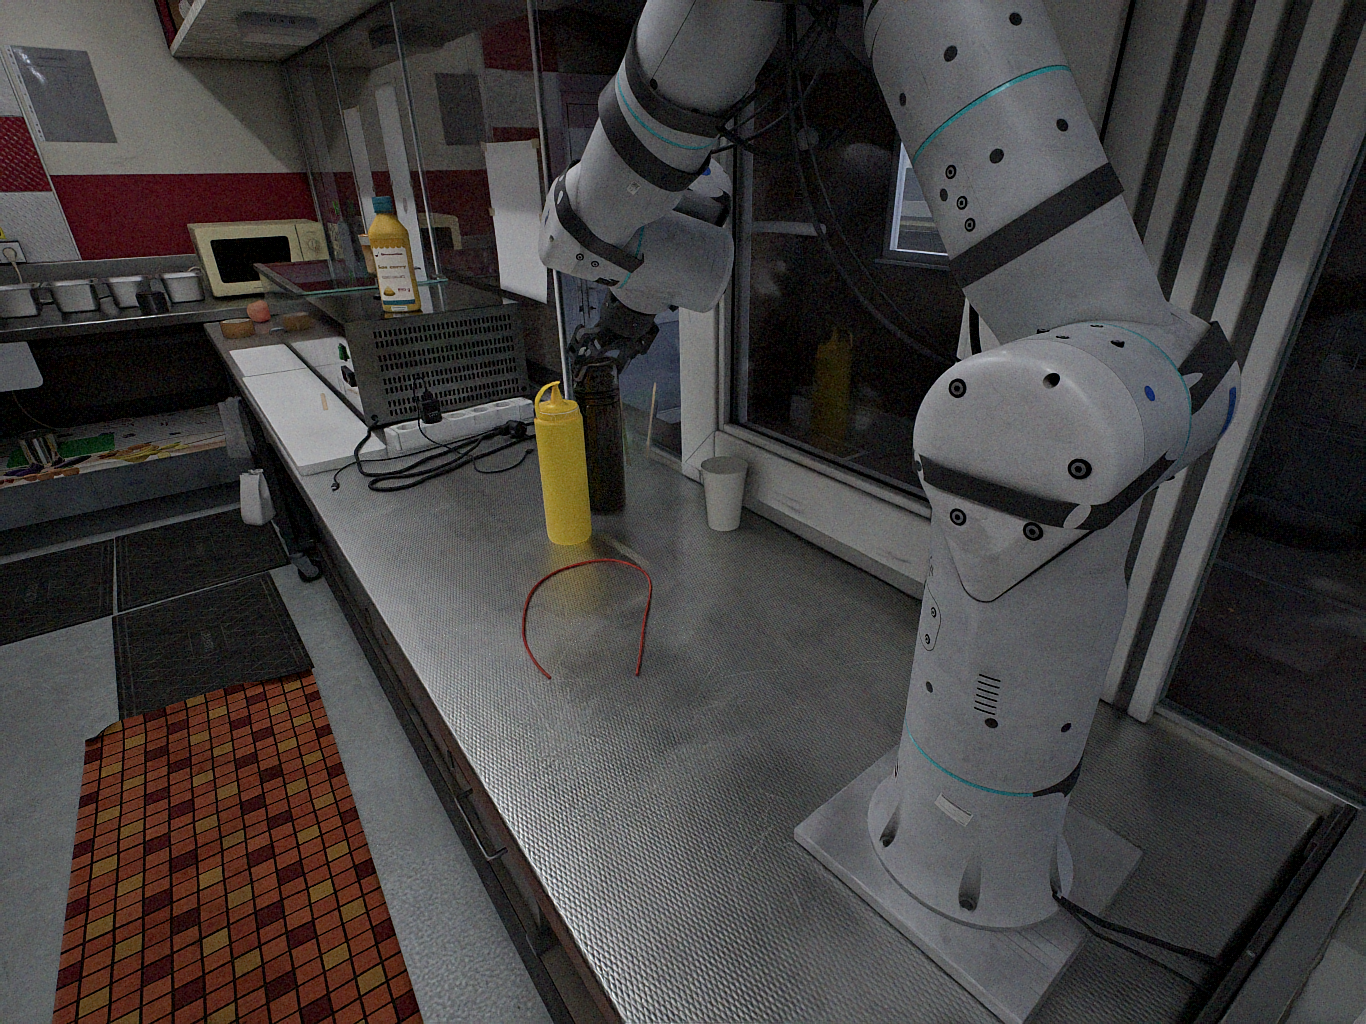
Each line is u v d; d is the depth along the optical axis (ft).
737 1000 1.660
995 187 1.453
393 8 6.237
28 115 8.948
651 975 1.713
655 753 2.347
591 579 3.332
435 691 2.642
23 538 8.971
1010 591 1.420
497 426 5.220
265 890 4.724
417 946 4.380
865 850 1.951
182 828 5.180
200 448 9.494
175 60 9.536
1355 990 1.766
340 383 5.632
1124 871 1.887
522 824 2.105
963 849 1.732
